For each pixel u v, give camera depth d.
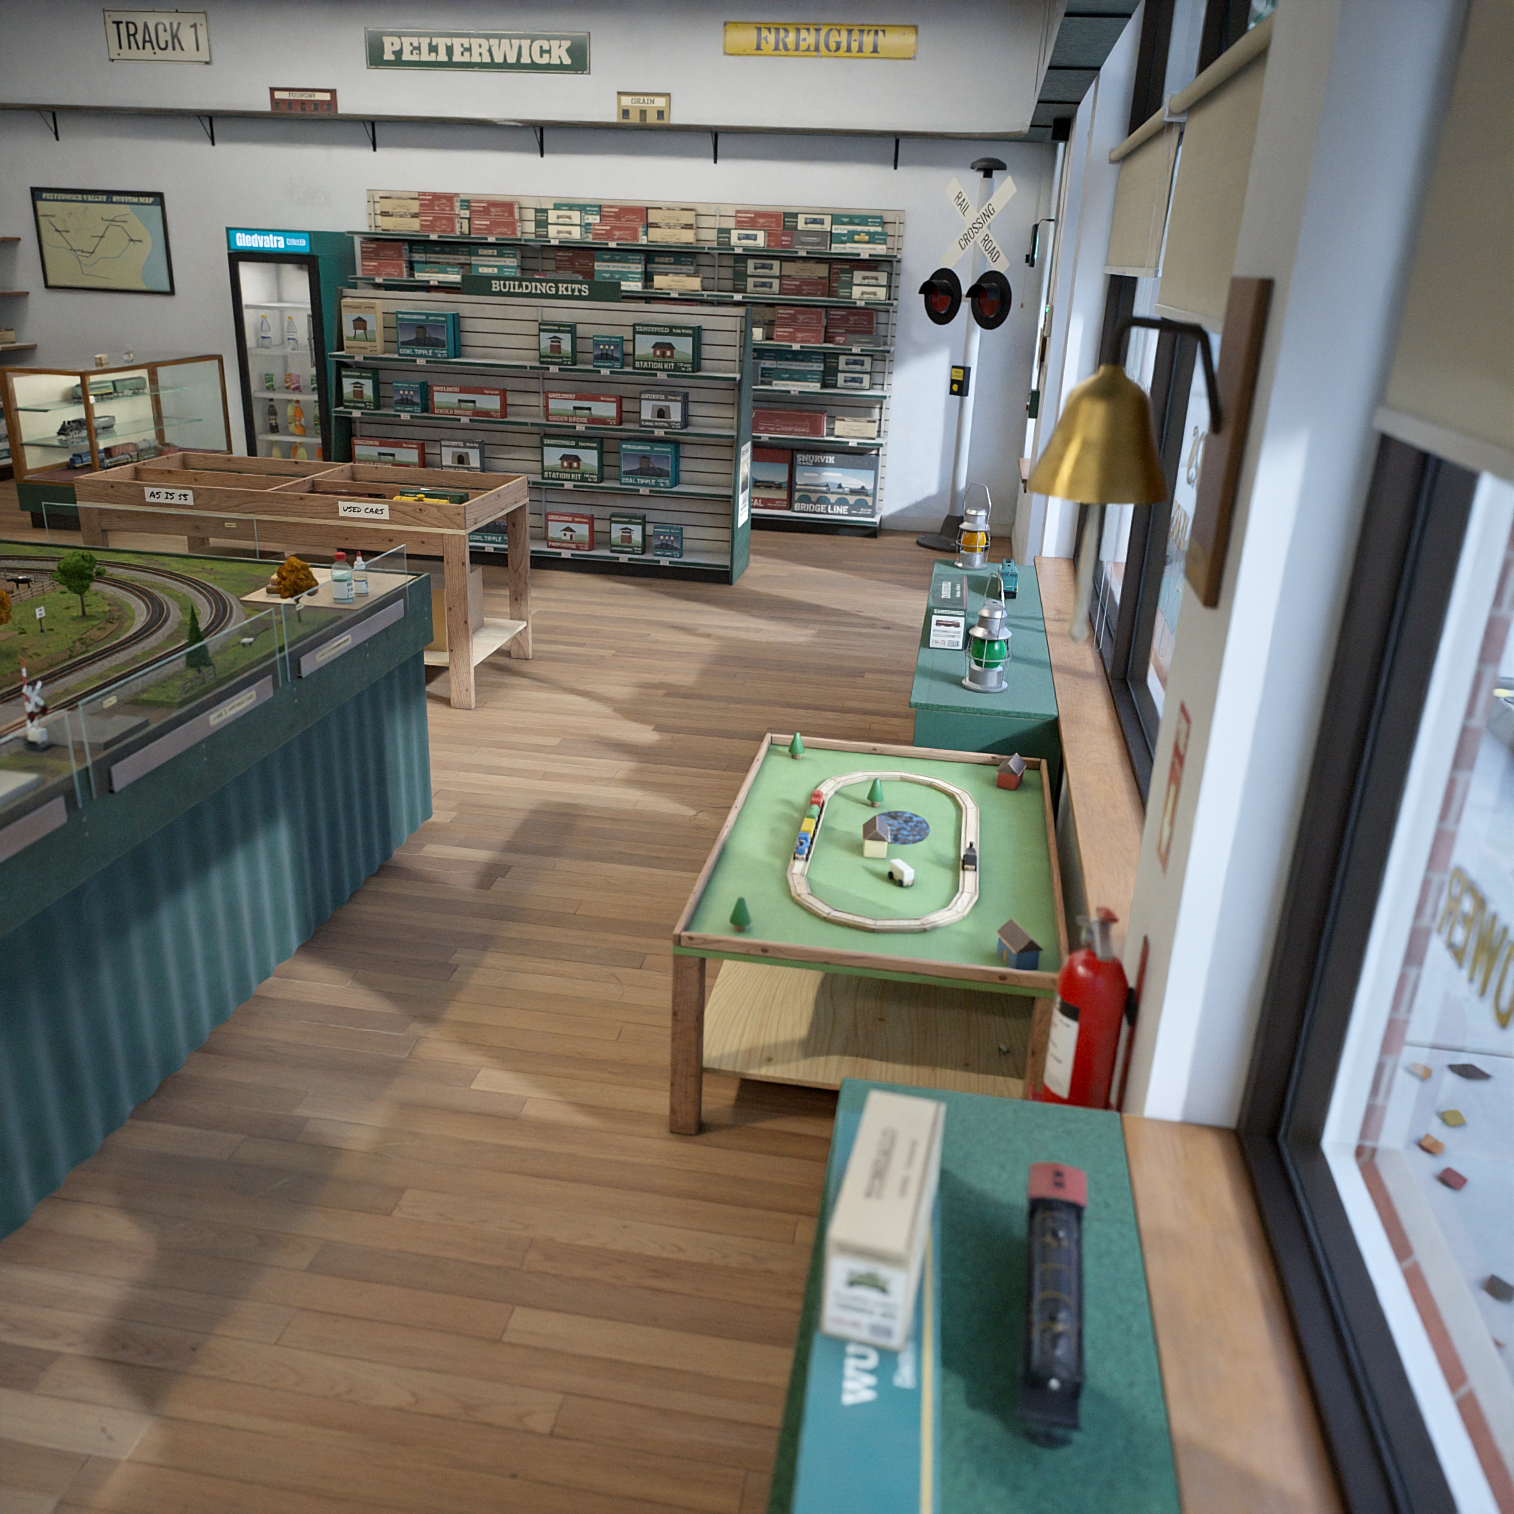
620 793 4.490
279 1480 1.970
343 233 8.770
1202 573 1.795
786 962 2.586
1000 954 2.626
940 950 2.643
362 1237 2.454
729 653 6.098
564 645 6.109
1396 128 1.456
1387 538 1.567
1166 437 3.665
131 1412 2.072
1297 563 1.636
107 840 2.505
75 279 9.341
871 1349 1.315
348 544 5.055
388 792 3.814
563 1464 2.016
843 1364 1.296
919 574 7.777
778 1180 2.652
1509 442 1.134
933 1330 1.342
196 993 2.903
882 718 5.328
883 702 5.520
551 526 7.431
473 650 5.366
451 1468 2.001
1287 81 1.655
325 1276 2.358
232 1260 2.386
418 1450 2.029
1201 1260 1.667
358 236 8.662
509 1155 2.691
